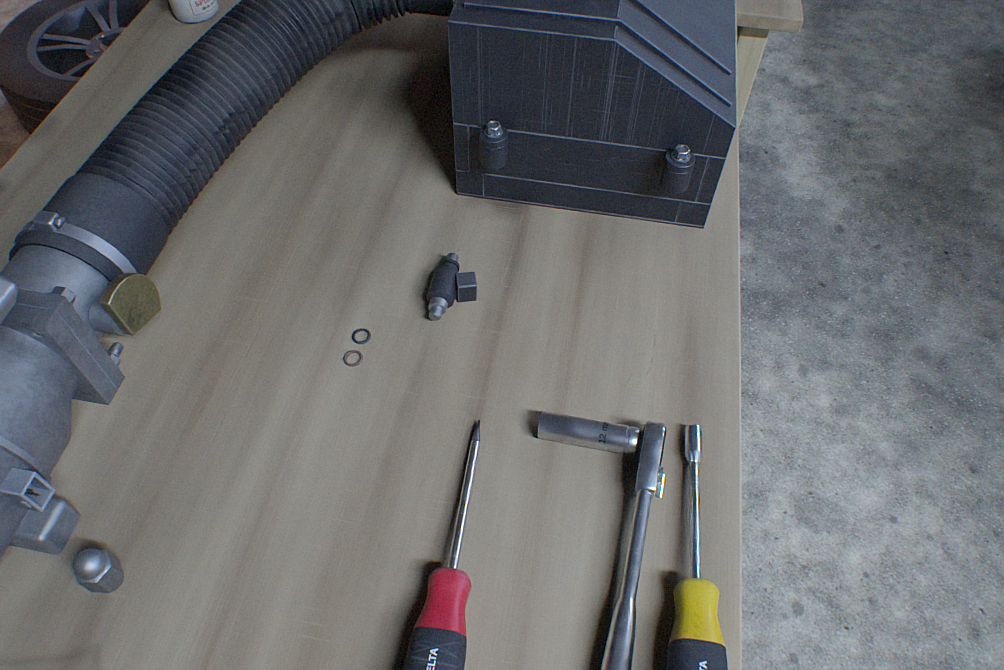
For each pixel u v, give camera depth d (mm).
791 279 1707
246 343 530
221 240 590
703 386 511
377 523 450
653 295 560
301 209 612
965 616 1252
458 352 527
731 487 466
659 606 422
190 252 582
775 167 1941
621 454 480
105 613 416
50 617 414
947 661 1208
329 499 459
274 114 687
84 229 471
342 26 606
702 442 474
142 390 505
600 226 603
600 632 413
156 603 419
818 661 1208
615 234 598
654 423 461
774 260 1742
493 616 418
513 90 529
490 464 474
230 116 561
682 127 528
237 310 548
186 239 590
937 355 1582
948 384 1537
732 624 416
